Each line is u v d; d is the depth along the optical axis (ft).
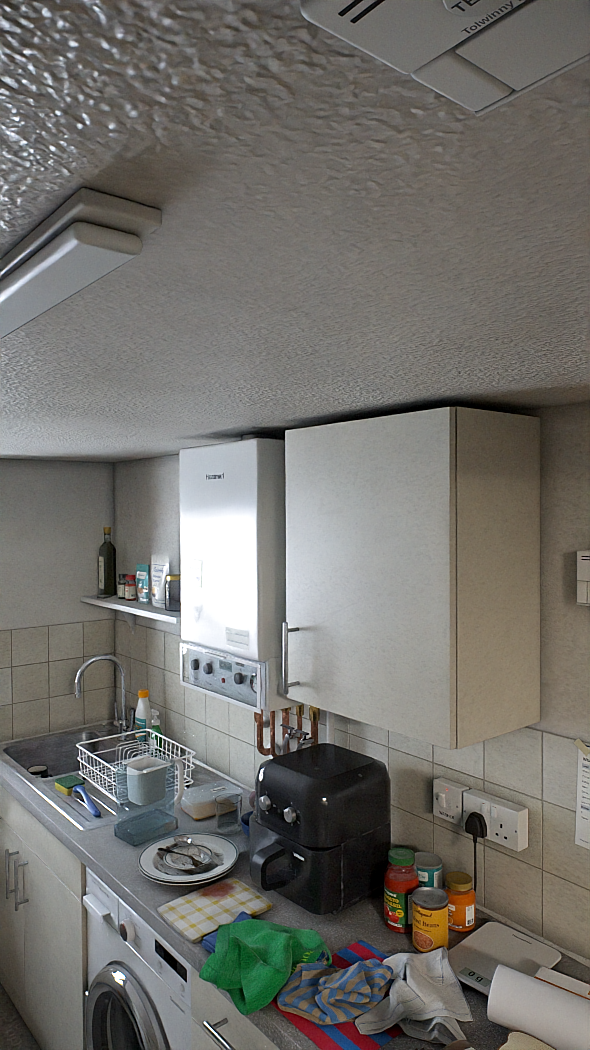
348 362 3.400
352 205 1.645
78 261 1.739
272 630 6.004
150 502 9.482
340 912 5.402
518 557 4.841
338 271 2.100
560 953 4.888
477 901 5.465
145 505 9.594
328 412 5.143
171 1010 5.464
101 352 3.152
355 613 5.051
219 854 6.198
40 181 1.515
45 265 1.774
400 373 3.683
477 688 4.573
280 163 1.443
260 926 5.059
